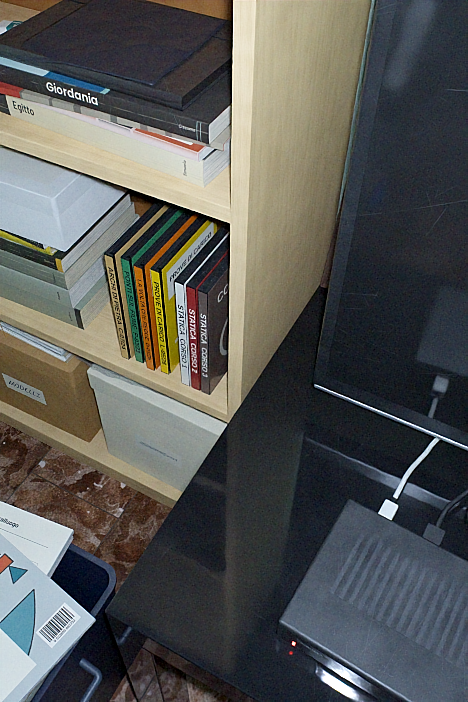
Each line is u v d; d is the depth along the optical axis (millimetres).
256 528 696
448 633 588
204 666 606
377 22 451
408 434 777
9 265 930
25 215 821
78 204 826
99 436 1216
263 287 729
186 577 661
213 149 629
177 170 640
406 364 661
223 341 853
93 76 622
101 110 638
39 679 677
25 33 674
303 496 722
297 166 679
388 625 592
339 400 809
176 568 667
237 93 522
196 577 661
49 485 1232
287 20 524
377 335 653
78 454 1203
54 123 691
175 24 688
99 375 1009
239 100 526
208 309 764
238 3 471
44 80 647
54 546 778
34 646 698
